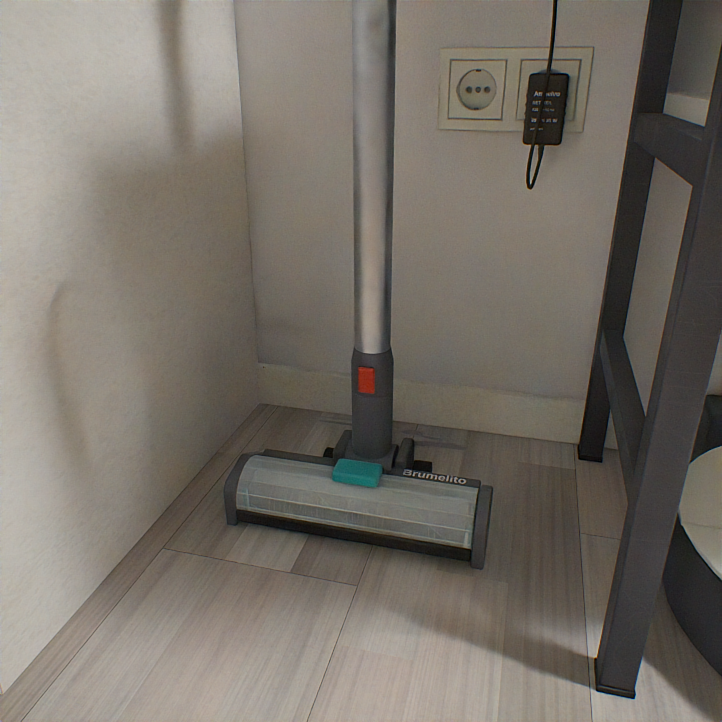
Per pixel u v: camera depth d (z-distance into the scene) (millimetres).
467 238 739
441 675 487
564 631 526
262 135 753
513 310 758
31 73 436
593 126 661
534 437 800
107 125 517
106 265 535
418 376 823
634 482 421
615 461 757
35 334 465
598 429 741
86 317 517
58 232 476
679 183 661
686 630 505
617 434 527
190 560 602
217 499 688
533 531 641
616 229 652
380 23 487
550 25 636
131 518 611
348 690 475
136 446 606
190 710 460
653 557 420
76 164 487
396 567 594
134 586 571
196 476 727
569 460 759
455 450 779
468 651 507
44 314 471
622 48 628
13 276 439
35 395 471
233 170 739
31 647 495
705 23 604
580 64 636
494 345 781
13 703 465
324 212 770
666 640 518
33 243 454
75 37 472
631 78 636
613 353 633
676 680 484
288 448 782
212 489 704
